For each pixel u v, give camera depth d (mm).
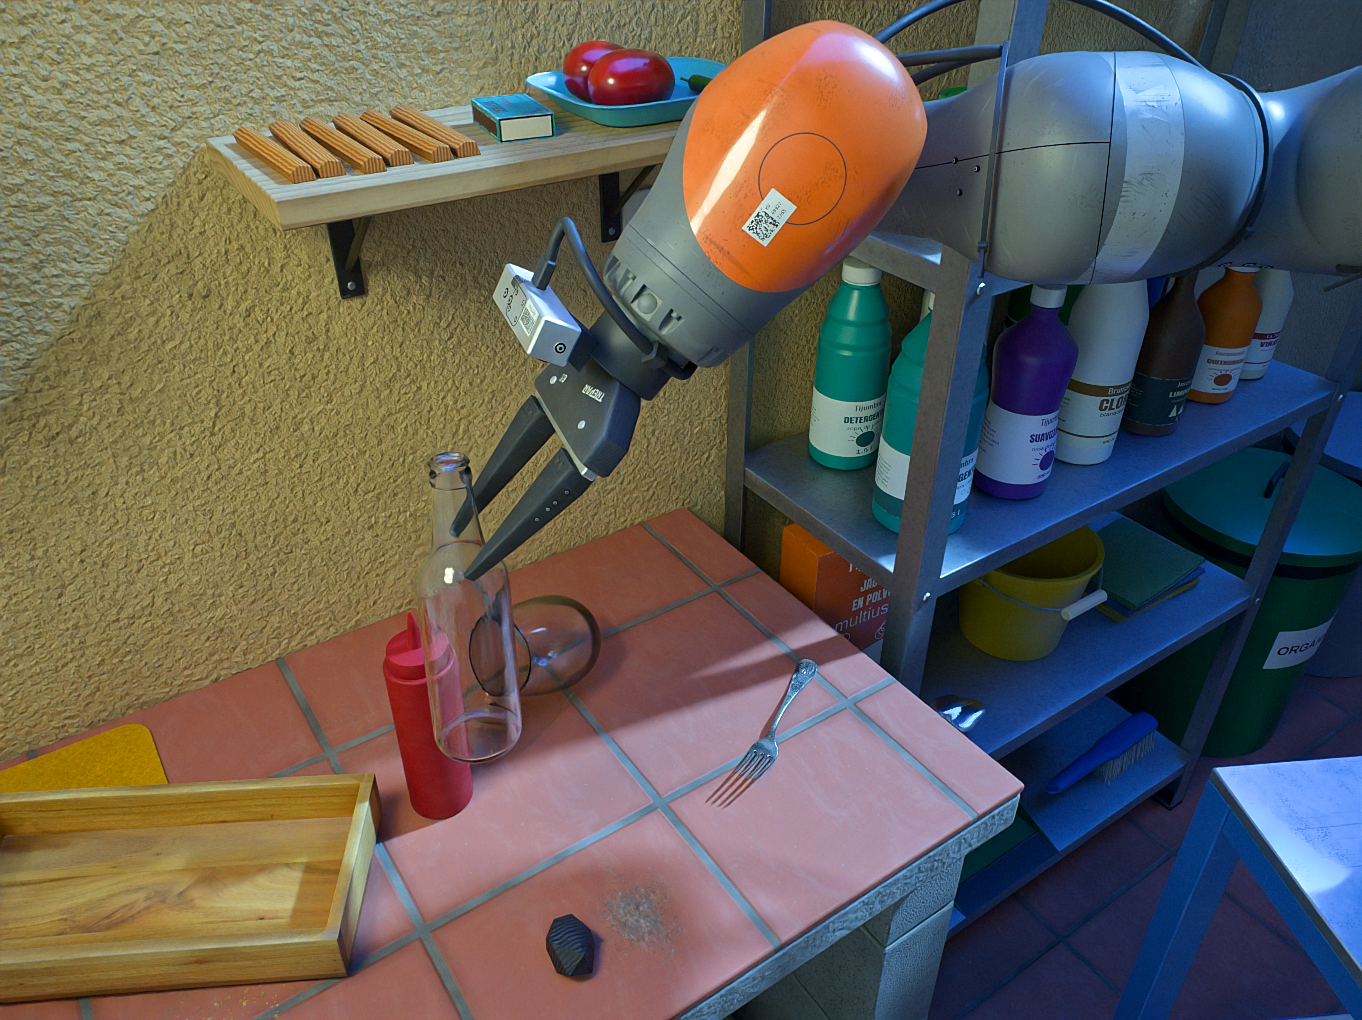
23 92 738
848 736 982
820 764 953
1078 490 1232
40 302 803
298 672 1051
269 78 819
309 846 860
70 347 828
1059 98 592
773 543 1450
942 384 943
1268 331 1431
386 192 729
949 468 996
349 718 998
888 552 1126
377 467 1033
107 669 972
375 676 1046
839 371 1195
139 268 830
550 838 882
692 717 1001
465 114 887
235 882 831
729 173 575
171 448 910
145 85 776
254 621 1036
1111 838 1867
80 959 737
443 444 1065
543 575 1186
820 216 581
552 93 856
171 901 817
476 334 1027
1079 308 1200
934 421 967
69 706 969
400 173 742
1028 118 602
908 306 1379
